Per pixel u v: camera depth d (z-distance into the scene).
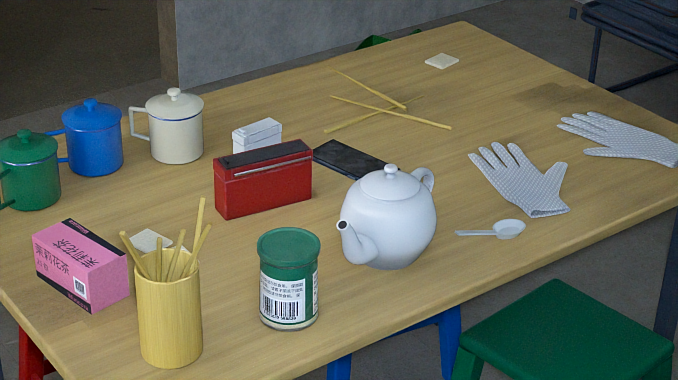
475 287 1.675
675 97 3.902
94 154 1.882
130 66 4.016
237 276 1.677
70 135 1.876
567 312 2.090
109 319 1.584
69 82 3.898
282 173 1.810
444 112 2.137
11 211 1.813
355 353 2.705
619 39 4.310
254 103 2.150
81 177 1.907
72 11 4.424
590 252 3.089
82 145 1.874
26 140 1.790
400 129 2.076
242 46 3.938
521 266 1.722
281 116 2.108
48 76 3.934
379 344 2.735
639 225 3.209
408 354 2.706
